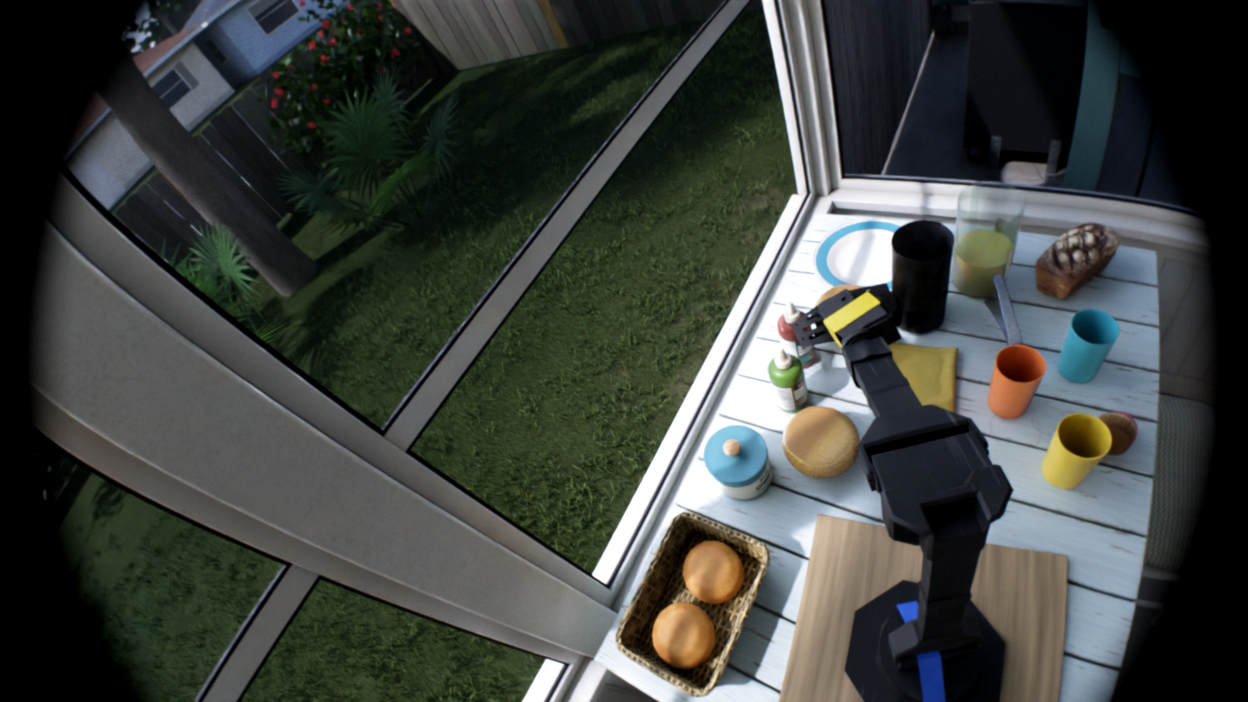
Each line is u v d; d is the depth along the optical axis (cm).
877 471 43.1
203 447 37.0
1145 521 64.6
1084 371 77.1
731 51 360.6
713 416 117.8
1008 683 60.9
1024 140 192.3
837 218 123.0
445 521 58.4
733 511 91.0
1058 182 192.1
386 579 57.2
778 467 92.6
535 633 76.8
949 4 255.9
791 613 77.9
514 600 71.2
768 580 82.1
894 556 76.2
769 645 76.4
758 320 129.2
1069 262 83.2
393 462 55.2
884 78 202.9
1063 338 85.5
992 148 202.1
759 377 105.2
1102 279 88.3
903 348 96.3
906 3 216.0
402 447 56.7
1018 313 91.6
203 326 38.1
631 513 111.3
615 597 101.3
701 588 80.3
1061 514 71.4
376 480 50.2
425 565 57.3
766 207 245.6
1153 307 81.1
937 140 231.5
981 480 38.5
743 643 77.9
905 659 56.9
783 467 92.3
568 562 87.3
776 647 75.9
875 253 110.1
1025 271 95.9
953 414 44.9
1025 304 92.7
